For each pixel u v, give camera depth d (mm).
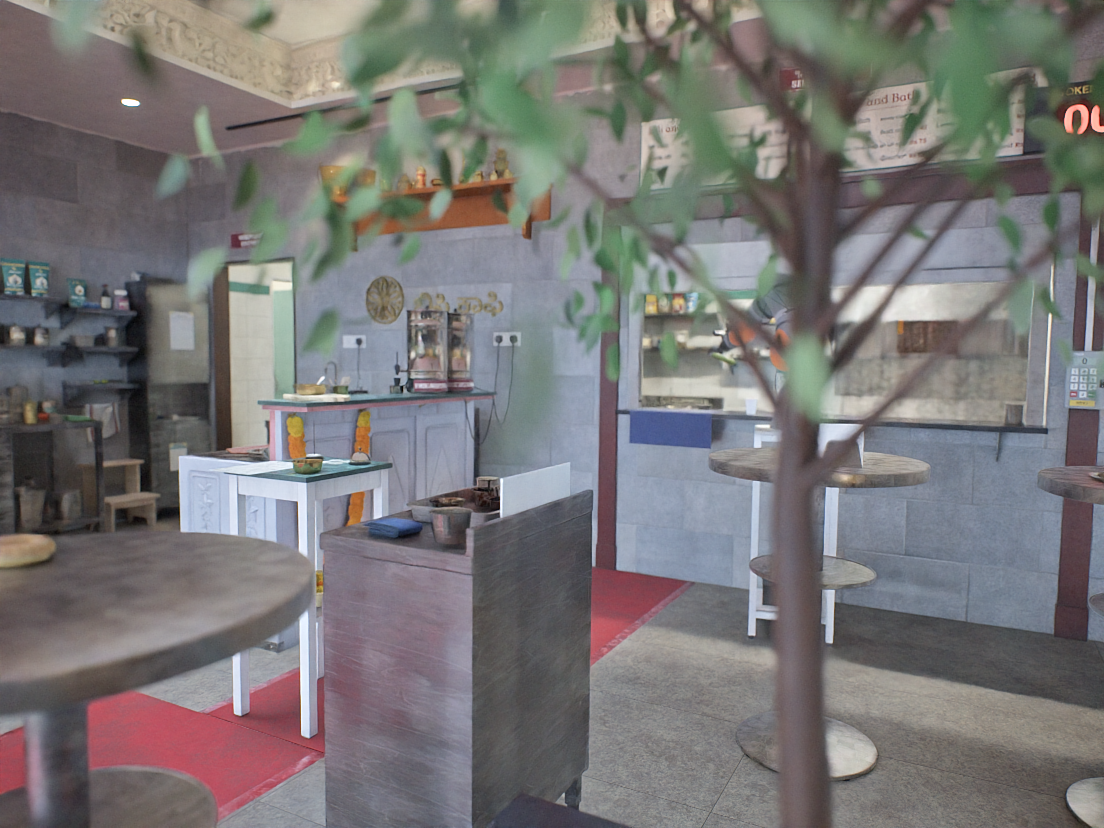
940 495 4032
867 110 4070
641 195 1007
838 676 3293
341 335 5889
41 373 5644
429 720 1743
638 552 4848
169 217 6479
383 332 5697
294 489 2658
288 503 3498
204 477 3656
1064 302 3730
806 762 651
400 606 1763
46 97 5111
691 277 658
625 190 4746
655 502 4775
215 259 701
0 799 1220
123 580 1114
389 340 5675
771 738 2672
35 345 5395
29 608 987
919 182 3946
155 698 2998
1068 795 2360
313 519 2659
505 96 315
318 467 2697
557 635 2031
